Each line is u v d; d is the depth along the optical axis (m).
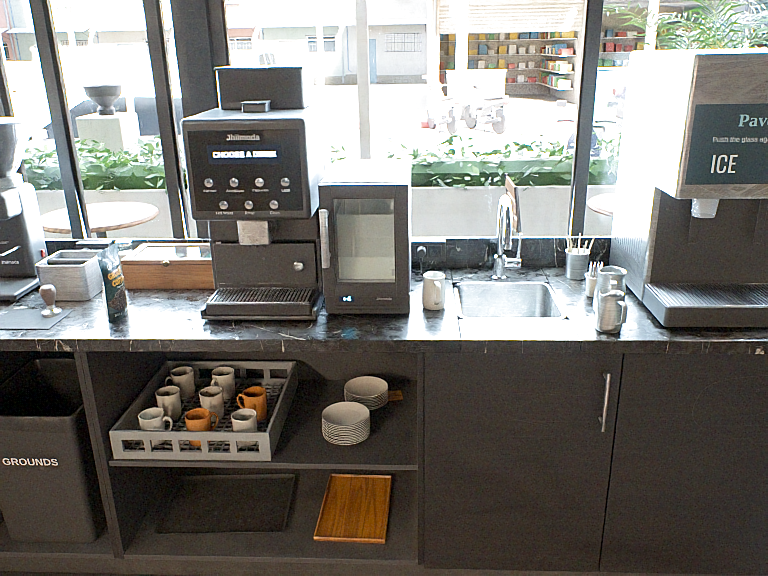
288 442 2.182
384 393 2.352
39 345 1.892
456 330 1.882
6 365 2.401
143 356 2.371
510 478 2.013
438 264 2.406
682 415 1.911
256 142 1.791
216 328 1.929
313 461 2.080
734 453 1.945
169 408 2.280
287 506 2.418
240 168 1.818
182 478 2.583
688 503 2.012
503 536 2.087
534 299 2.263
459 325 1.916
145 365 2.388
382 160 2.193
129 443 2.195
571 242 2.227
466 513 2.064
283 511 2.396
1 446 2.127
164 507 2.436
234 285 2.088
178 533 2.280
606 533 2.064
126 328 1.942
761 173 1.715
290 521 2.351
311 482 2.559
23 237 2.242
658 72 1.867
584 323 1.912
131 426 2.216
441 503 2.056
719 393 1.882
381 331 1.886
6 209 2.134
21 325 1.968
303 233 2.019
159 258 2.236
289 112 1.892
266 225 1.892
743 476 1.970
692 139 1.695
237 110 1.986
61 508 2.212
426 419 1.957
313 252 2.024
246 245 2.027
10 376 2.424
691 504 2.012
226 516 2.377
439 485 2.034
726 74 1.639
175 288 2.253
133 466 2.287
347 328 1.911
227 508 2.418
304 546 2.232
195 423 2.116
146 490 2.396
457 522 2.077
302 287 2.079
